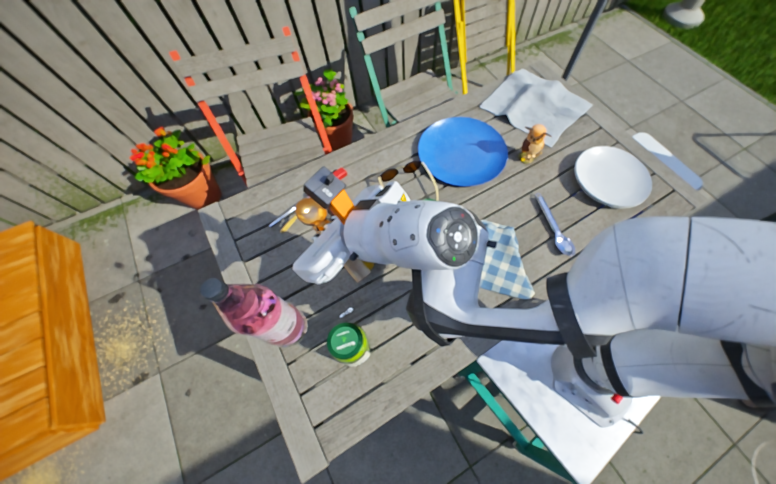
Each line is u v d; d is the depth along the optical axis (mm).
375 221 396
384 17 1213
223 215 878
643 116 2100
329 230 514
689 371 457
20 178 1417
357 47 1720
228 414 1311
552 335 326
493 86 1117
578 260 323
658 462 1261
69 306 1395
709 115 2113
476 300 431
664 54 2389
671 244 264
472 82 2221
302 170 944
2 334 1210
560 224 877
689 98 2182
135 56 1270
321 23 1530
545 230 868
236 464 1237
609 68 2308
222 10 1295
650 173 959
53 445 1185
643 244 276
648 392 511
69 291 1433
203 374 1376
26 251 1361
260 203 893
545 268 819
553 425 810
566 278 331
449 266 347
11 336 1208
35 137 1311
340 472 1231
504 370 865
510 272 795
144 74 1332
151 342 1432
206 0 1244
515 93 1096
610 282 288
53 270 1409
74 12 1092
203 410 1316
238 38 1402
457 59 2156
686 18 2497
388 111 1435
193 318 1480
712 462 1264
